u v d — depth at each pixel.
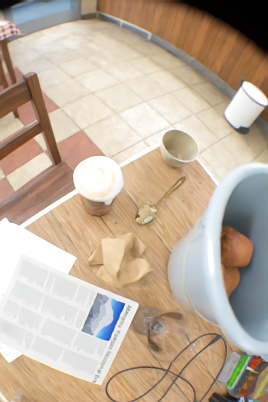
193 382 0.426
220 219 0.233
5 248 0.479
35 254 0.482
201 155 1.438
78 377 0.423
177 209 0.523
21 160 1.358
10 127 1.421
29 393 0.405
